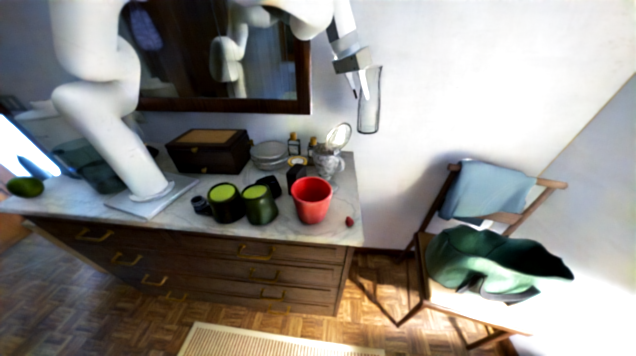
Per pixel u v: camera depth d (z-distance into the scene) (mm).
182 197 569
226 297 890
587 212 659
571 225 704
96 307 1057
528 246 710
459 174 727
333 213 525
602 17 489
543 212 808
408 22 545
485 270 611
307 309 891
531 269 723
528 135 726
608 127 614
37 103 525
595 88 599
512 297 620
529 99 643
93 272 1223
